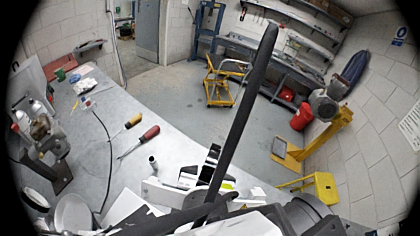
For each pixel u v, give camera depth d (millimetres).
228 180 166
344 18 1077
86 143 301
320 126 1585
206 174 193
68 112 344
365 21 742
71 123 320
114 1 4526
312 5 1278
